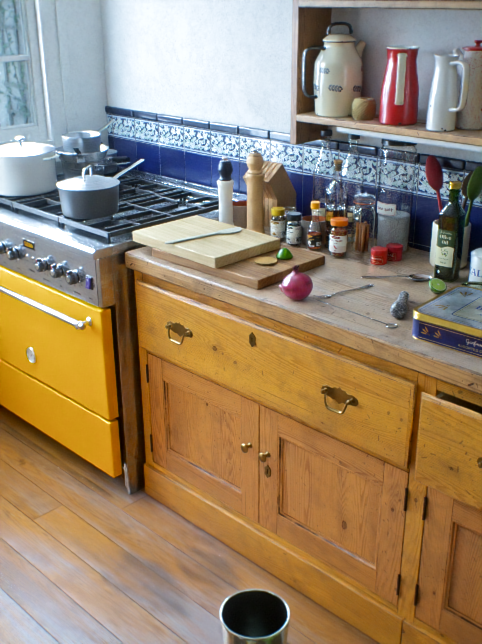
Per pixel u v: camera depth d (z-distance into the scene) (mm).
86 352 2582
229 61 2791
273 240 2336
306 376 2028
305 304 2024
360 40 2361
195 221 2528
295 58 2386
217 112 2903
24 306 2795
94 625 2205
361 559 2121
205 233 2404
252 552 2430
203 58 2876
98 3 3193
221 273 2202
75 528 2602
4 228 2749
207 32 2826
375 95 2408
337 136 2552
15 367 2999
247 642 835
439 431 1742
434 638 1993
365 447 1952
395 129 2206
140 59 3121
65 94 3183
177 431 2574
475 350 1725
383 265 2304
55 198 2862
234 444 2380
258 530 2395
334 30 2447
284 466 2245
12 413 3310
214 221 2527
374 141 2457
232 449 2393
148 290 2407
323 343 1989
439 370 1727
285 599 2294
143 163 3275
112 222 2621
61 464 2953
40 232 2558
